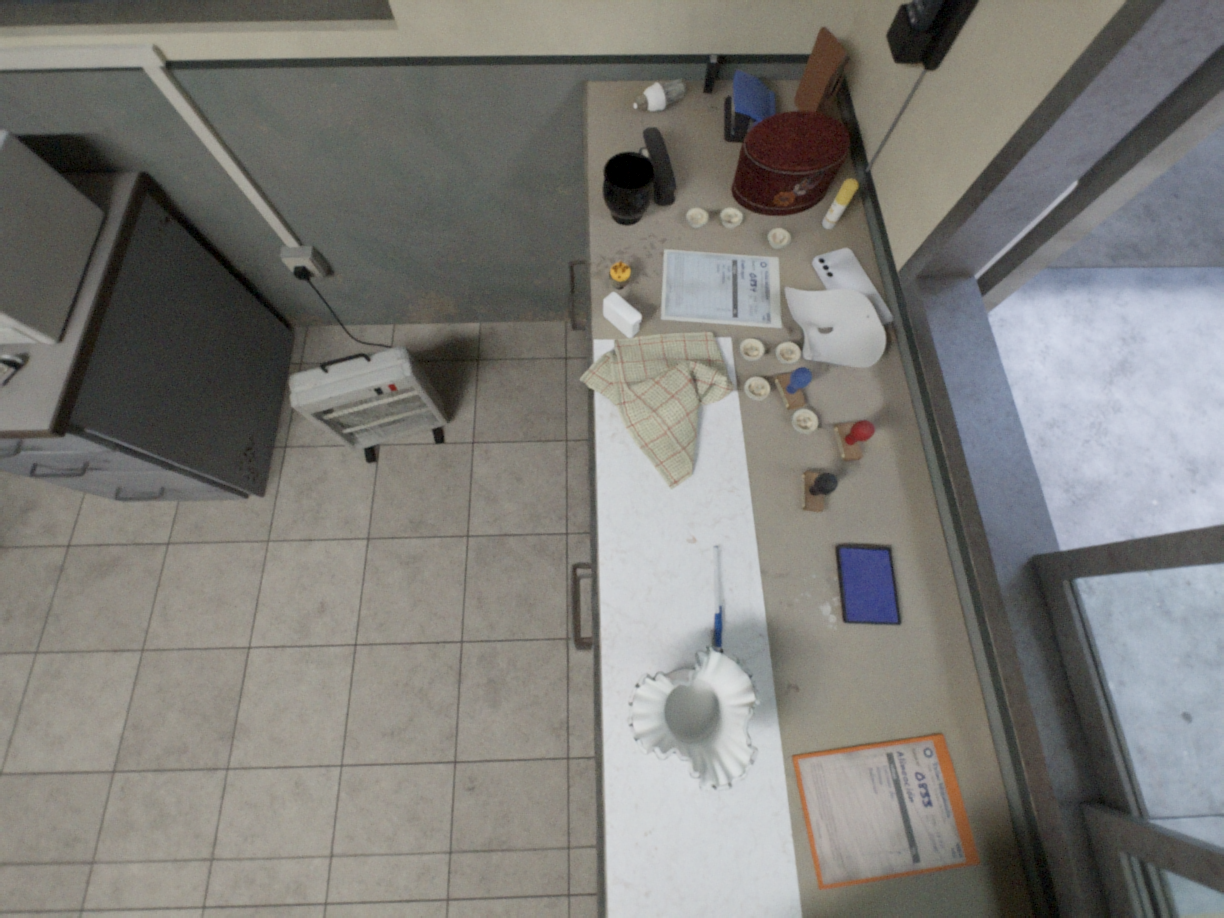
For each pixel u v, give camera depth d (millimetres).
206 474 1503
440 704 1565
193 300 1467
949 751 693
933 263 820
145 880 1409
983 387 785
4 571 1675
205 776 1493
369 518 1749
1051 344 2009
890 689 717
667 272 938
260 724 1540
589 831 1463
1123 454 1861
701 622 742
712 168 1026
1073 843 592
